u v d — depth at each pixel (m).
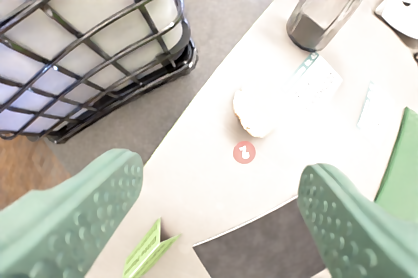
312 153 0.296
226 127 0.309
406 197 0.263
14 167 1.351
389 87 0.288
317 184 0.052
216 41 1.264
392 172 0.270
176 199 0.308
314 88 0.300
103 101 1.196
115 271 0.308
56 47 0.520
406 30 0.282
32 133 0.903
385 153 0.282
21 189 1.331
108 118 1.289
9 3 0.320
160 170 0.312
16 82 0.515
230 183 0.303
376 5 0.299
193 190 0.307
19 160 1.348
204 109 0.313
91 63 0.727
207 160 0.308
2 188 1.353
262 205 0.297
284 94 0.305
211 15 1.279
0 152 1.377
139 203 0.312
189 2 1.299
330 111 0.297
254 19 1.255
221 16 1.274
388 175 0.270
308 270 0.272
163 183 0.311
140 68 0.945
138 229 0.309
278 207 0.288
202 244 0.290
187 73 1.223
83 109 1.067
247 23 1.257
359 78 0.295
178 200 0.307
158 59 0.939
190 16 1.290
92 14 0.490
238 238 0.287
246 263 0.283
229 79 0.313
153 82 1.154
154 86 1.266
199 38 1.274
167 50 0.897
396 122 0.283
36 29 0.407
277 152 0.301
